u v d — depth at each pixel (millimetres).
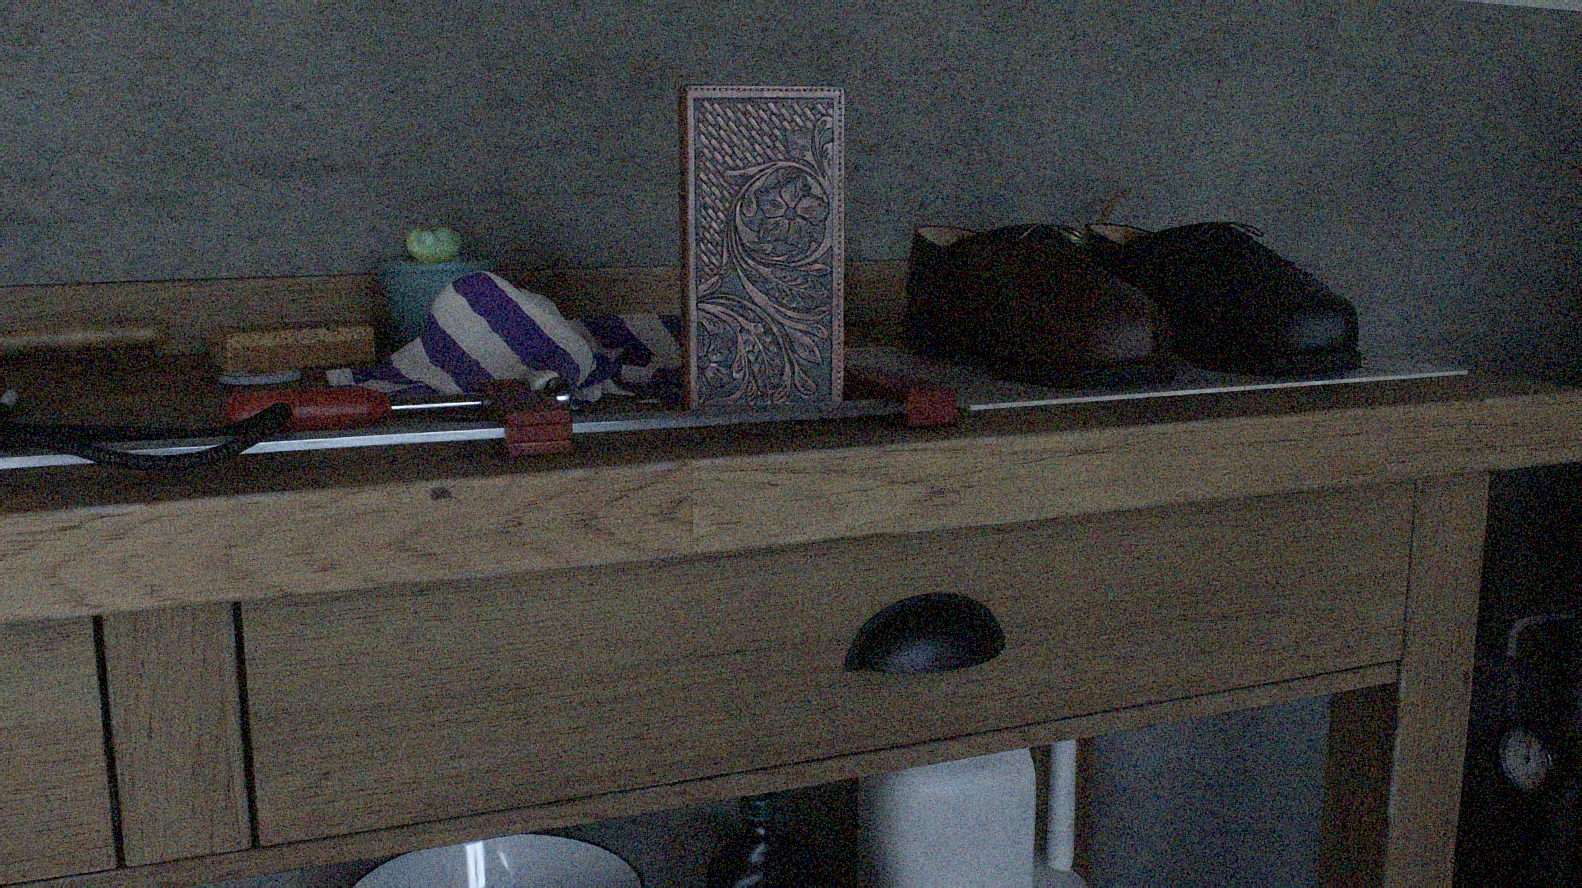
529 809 797
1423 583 1022
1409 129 1677
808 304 861
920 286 1150
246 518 672
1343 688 1015
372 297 1242
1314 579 981
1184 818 1712
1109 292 978
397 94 1244
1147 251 1152
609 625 792
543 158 1301
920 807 1240
